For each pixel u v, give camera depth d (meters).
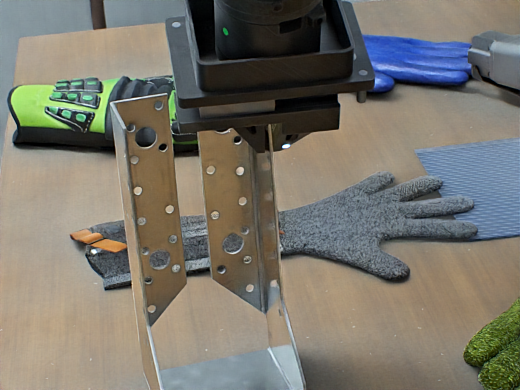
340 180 1.106
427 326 0.881
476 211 1.029
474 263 0.957
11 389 0.848
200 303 0.933
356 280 0.946
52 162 1.188
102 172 1.159
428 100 1.260
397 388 0.817
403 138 1.179
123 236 1.021
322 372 0.839
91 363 0.870
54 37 1.531
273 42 0.696
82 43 1.502
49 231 1.058
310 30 0.704
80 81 1.246
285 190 1.096
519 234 0.990
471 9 1.511
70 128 1.194
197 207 1.079
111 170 1.162
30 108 1.207
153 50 1.460
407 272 0.941
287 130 0.732
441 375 0.826
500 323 0.850
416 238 0.999
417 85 1.299
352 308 0.910
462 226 0.990
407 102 1.259
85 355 0.880
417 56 1.320
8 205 1.110
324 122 0.732
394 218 1.016
